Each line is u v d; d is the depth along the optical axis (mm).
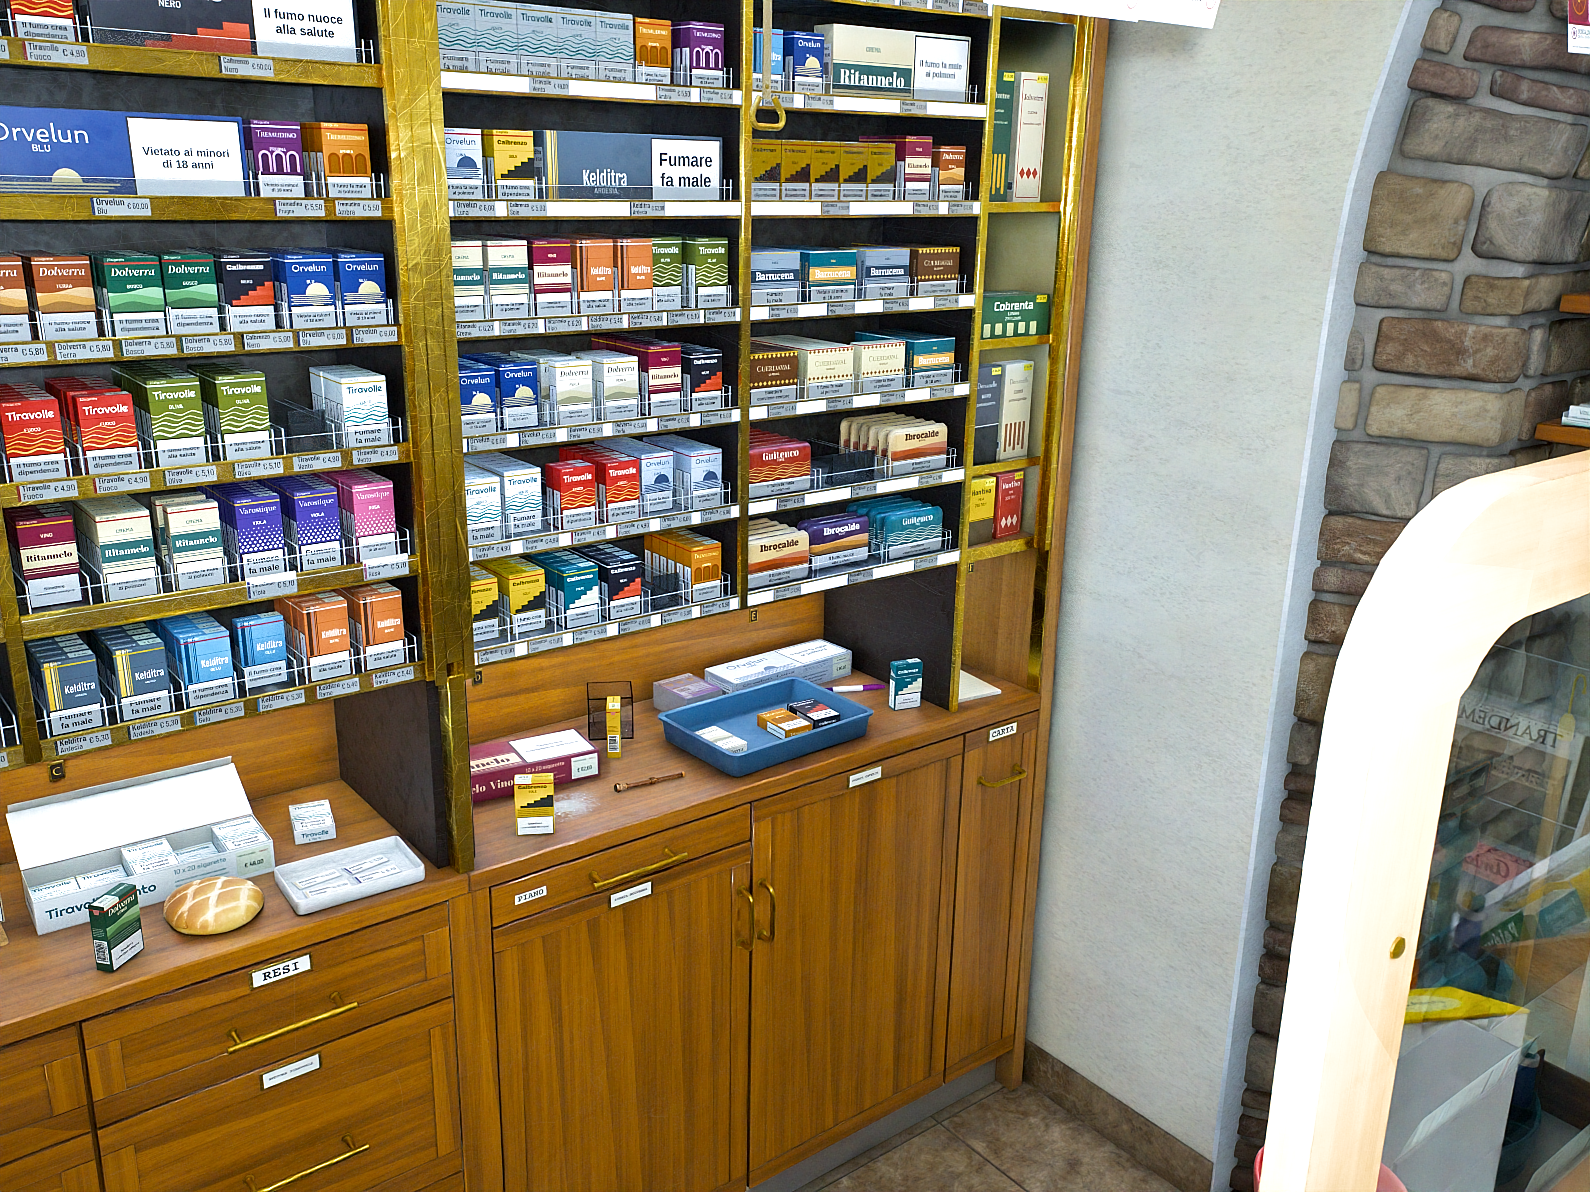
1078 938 2674
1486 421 2037
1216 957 2415
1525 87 1901
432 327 1654
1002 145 2237
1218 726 2325
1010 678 2619
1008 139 2241
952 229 2259
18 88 1562
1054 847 2682
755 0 1998
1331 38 1970
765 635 2633
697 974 2198
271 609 1885
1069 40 2258
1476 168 1963
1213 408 2225
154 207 1463
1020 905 2691
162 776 1926
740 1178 2379
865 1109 2552
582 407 1867
